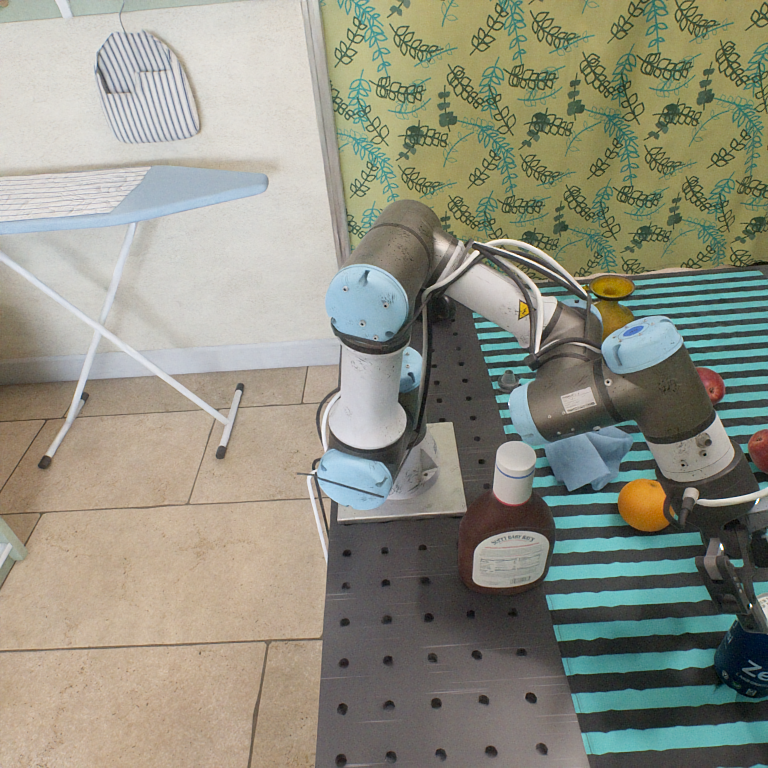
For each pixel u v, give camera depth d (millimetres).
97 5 1562
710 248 1270
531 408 547
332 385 2250
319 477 680
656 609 703
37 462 2042
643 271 1306
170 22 1606
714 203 1209
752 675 590
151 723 1344
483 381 1059
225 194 1508
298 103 1740
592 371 518
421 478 846
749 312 1161
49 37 1628
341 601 743
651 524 753
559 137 1121
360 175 1152
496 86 1058
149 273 2102
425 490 854
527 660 669
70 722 1359
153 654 1471
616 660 661
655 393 485
